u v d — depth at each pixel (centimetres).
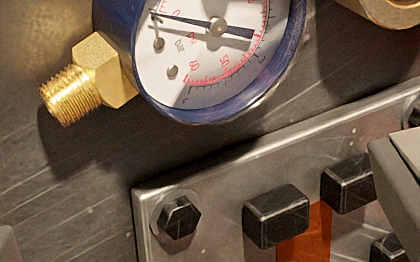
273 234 27.8
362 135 29.7
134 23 20.7
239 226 28.6
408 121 30.5
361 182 28.9
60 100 21.9
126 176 26.1
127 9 21.0
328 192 29.3
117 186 26.1
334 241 31.6
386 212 7.0
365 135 29.8
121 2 21.2
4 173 23.8
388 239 32.8
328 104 29.3
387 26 25.9
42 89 22.1
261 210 27.5
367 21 28.4
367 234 32.5
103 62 21.8
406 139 7.0
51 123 23.8
